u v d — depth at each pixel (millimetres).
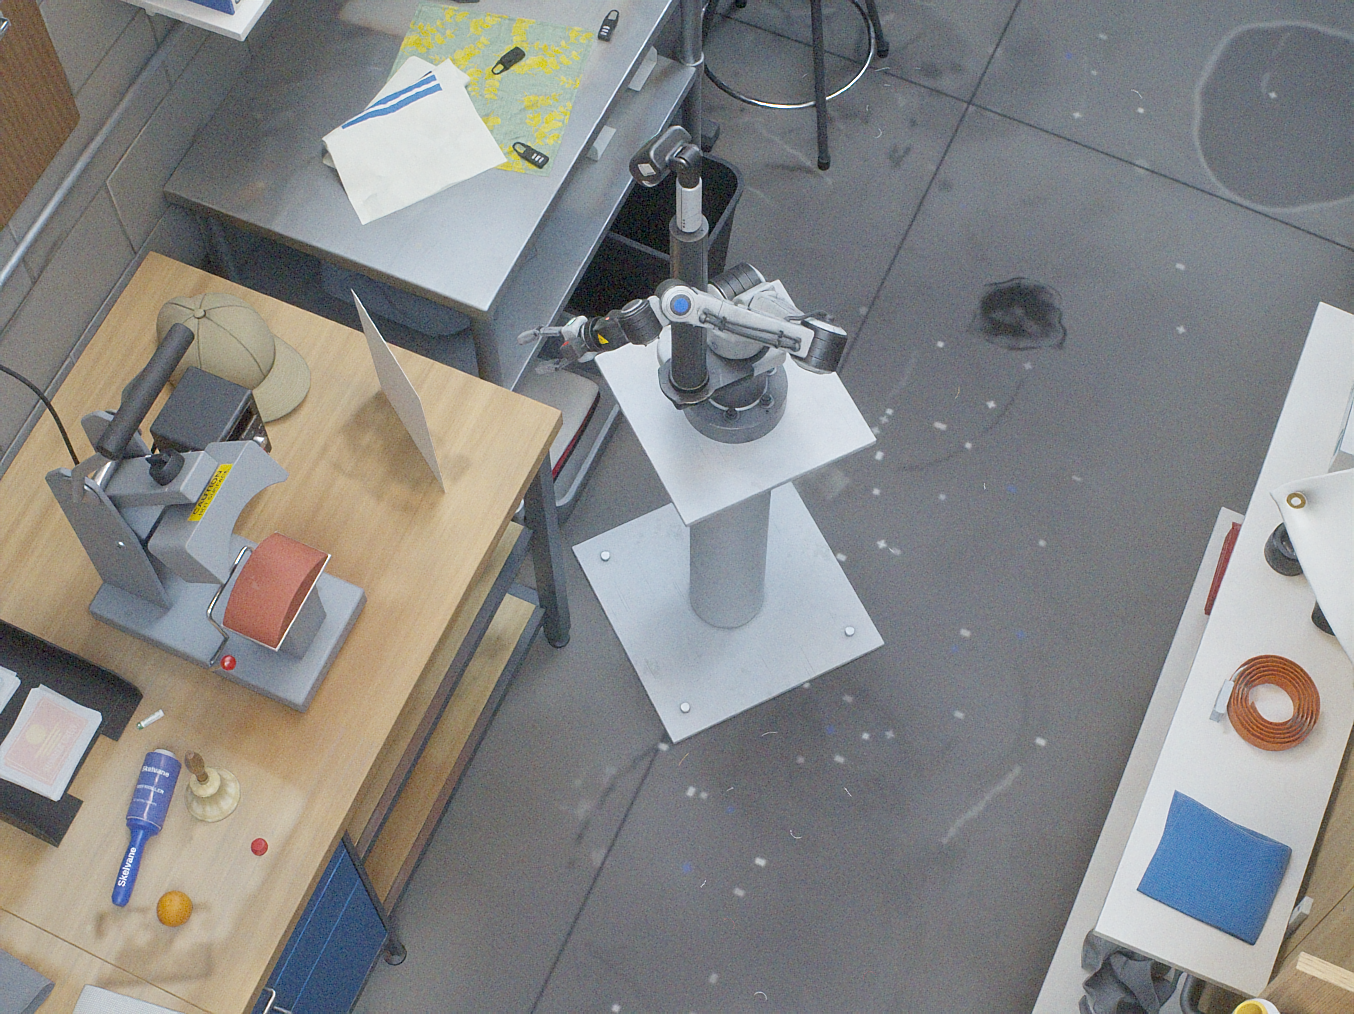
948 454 4071
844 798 3769
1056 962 3280
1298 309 4240
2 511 3052
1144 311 4225
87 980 2757
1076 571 3972
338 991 3287
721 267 4055
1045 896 3701
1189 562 3987
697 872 3704
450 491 3082
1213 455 4088
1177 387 4151
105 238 3142
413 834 3551
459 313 3489
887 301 4216
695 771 3783
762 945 3651
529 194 3214
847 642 3883
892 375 4143
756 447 3224
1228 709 2742
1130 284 4252
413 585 3017
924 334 4186
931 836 3743
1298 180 4382
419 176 3220
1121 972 3220
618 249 3858
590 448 4053
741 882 3698
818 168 4353
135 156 3126
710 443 3225
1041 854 3733
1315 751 2728
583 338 2697
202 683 2944
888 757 3804
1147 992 3207
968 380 4143
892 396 4123
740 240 4270
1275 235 4318
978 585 3954
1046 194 4342
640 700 3838
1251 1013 1964
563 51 3335
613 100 3306
